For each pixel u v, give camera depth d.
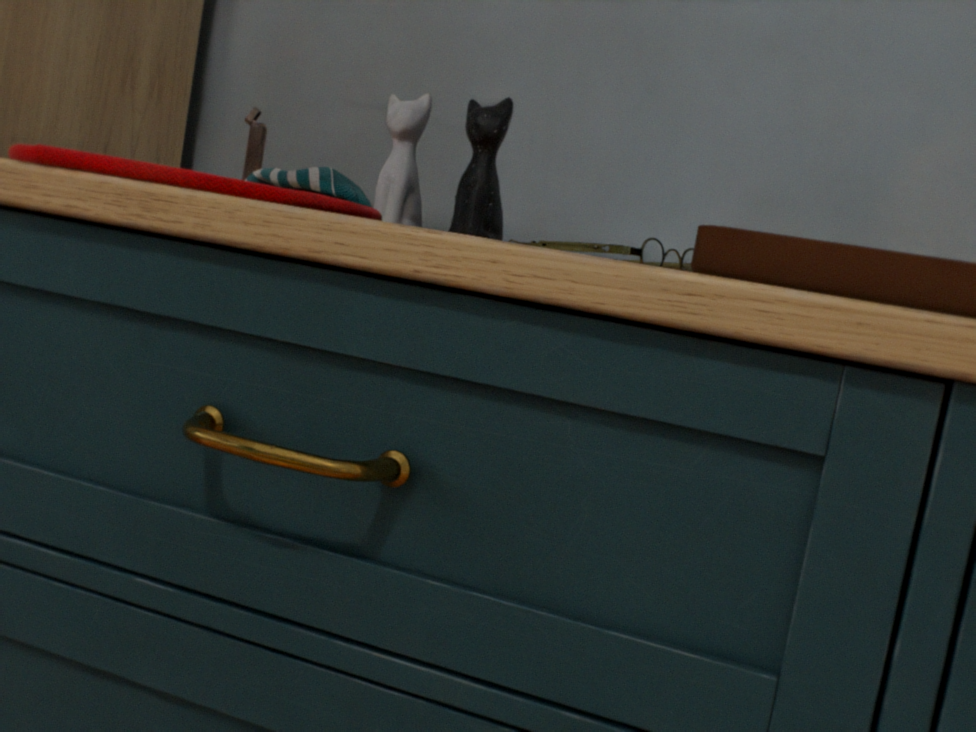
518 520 0.568
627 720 0.544
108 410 0.655
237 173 1.204
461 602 0.572
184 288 0.624
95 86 1.043
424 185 1.128
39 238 0.658
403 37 1.130
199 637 0.629
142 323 0.644
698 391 0.526
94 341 0.657
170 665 0.637
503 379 0.560
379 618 0.589
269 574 0.612
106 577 0.649
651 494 0.543
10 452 0.682
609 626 0.553
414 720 0.584
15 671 0.687
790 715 0.516
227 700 0.624
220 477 0.630
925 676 0.494
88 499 0.653
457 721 0.575
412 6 1.125
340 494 0.603
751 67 1.011
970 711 0.489
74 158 0.633
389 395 0.591
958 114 0.952
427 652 0.580
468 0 1.104
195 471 0.635
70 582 0.659
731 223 1.022
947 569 0.489
